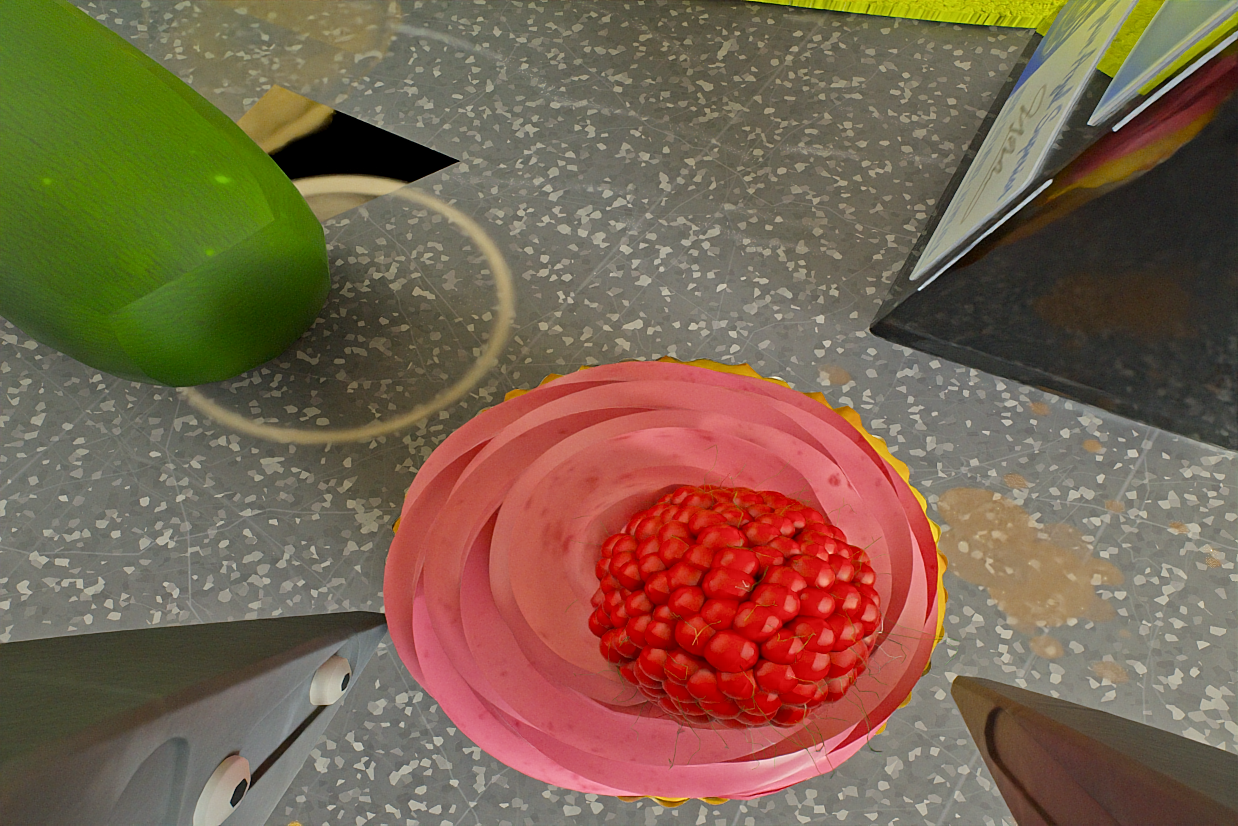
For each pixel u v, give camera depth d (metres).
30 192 0.093
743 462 0.065
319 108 0.147
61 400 0.133
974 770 0.115
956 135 0.143
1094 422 0.128
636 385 0.080
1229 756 0.072
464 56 0.150
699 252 0.138
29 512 0.127
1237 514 0.124
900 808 0.113
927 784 0.114
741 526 0.052
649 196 0.141
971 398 0.130
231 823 0.064
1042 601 0.121
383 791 0.115
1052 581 0.122
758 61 0.149
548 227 0.140
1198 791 0.059
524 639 0.063
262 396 0.132
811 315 0.134
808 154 0.143
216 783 0.059
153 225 0.095
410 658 0.082
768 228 0.139
